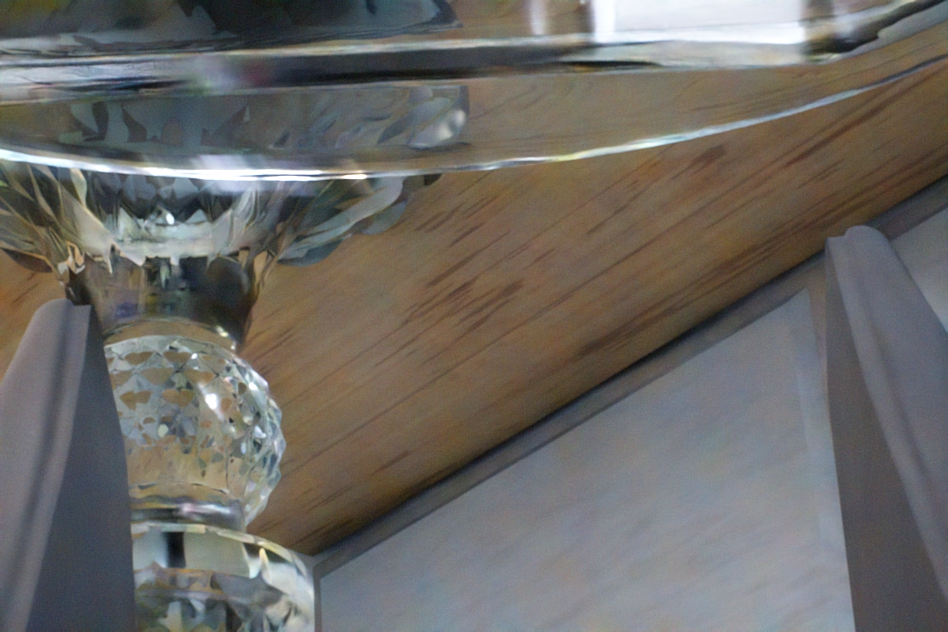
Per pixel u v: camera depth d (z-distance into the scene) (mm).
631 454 398
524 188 365
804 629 359
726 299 394
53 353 135
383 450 427
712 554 378
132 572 145
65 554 127
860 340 131
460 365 405
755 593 369
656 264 384
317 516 446
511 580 411
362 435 423
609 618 391
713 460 384
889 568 128
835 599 357
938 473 121
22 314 385
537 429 426
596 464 404
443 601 423
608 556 395
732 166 363
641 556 389
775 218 375
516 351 403
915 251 365
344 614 442
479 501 423
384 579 436
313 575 457
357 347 399
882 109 354
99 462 138
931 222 364
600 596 394
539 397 416
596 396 412
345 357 401
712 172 364
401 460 431
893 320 131
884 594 131
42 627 122
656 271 385
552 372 409
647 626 384
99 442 138
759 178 366
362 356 401
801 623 360
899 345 129
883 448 125
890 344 130
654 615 383
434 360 404
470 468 437
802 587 362
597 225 374
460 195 365
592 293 390
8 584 121
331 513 445
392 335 396
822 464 368
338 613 444
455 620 419
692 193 368
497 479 421
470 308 391
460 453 430
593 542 399
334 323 392
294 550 456
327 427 420
